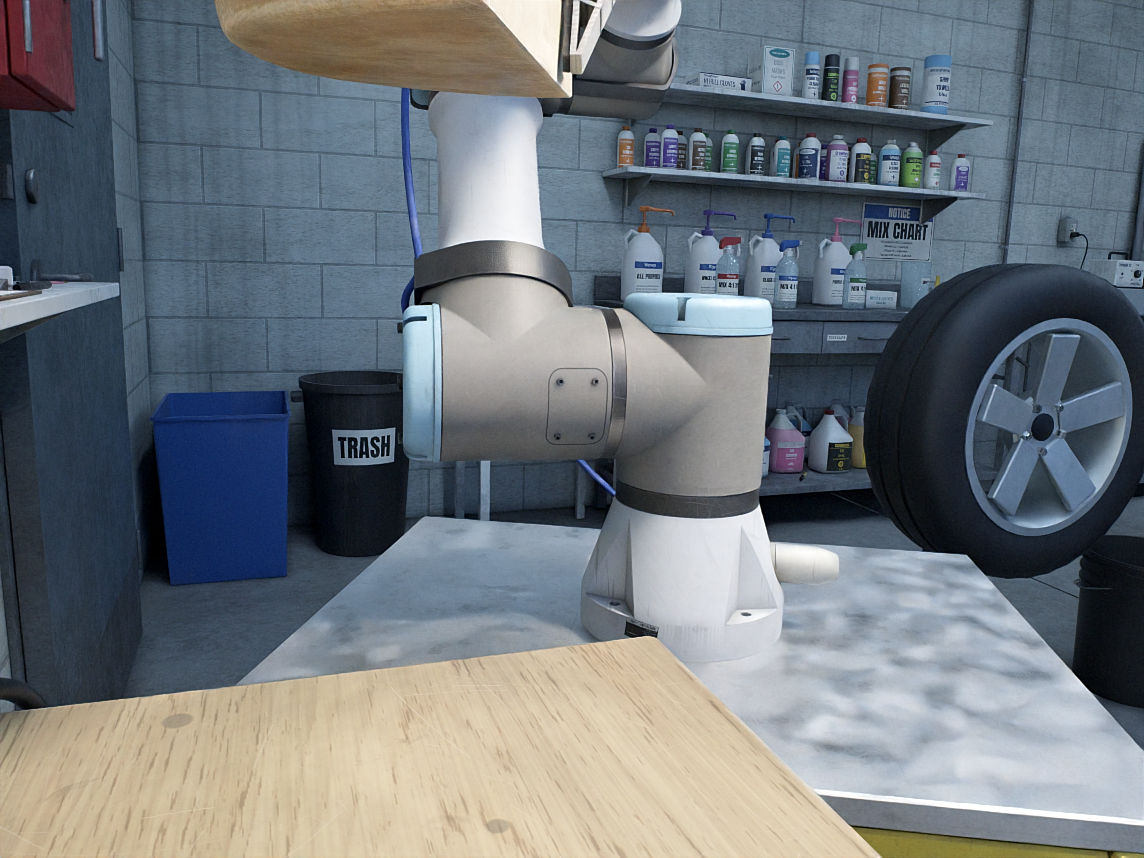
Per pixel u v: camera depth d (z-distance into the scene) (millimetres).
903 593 614
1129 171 4536
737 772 260
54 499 1464
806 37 3770
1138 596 2105
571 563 656
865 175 3742
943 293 1816
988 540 1788
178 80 2999
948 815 370
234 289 3184
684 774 258
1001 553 1808
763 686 471
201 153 3065
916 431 1714
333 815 233
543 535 721
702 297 491
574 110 598
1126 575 2117
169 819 229
